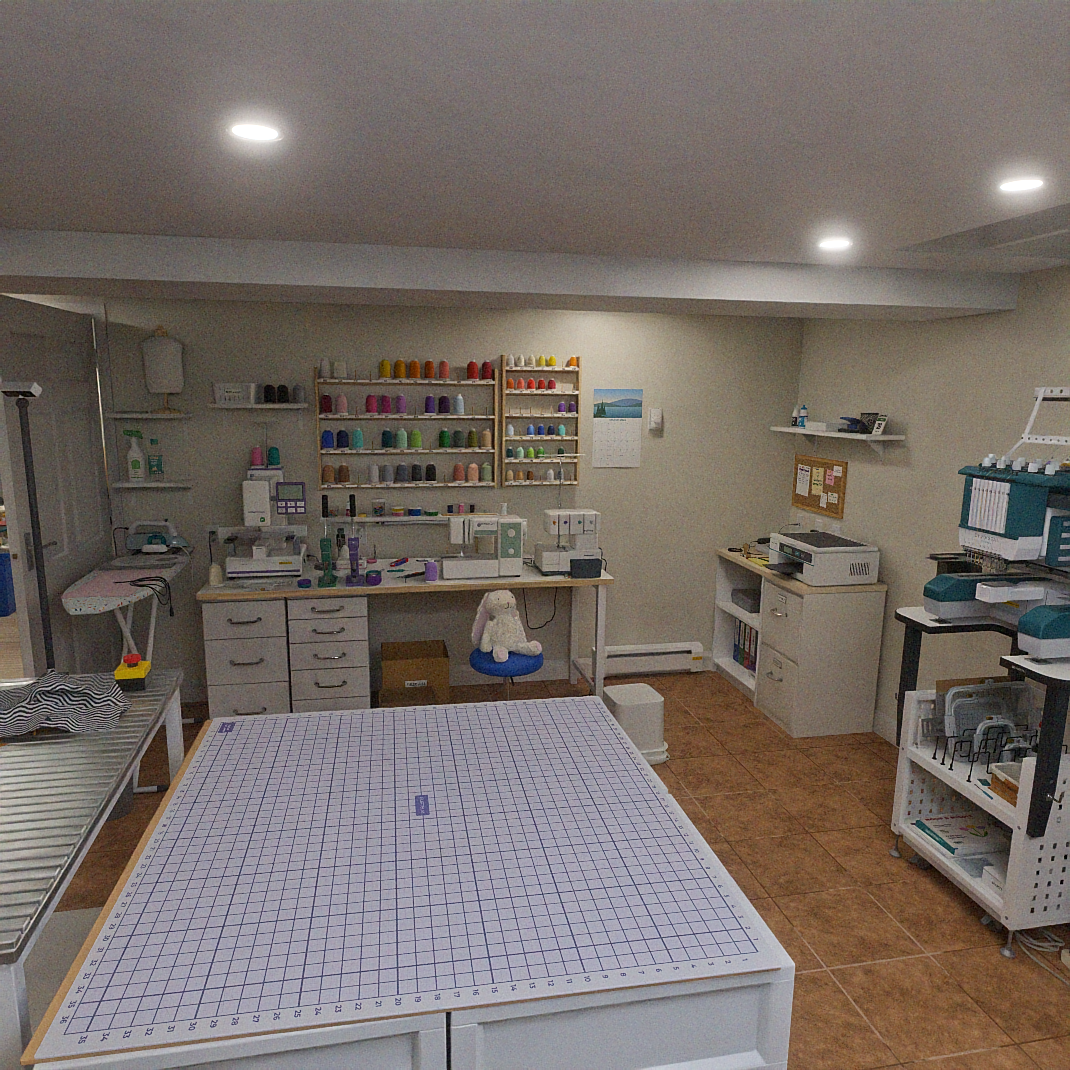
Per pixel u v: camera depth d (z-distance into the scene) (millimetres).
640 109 1291
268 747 1750
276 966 1087
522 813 1487
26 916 1125
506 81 1180
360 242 2484
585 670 4592
